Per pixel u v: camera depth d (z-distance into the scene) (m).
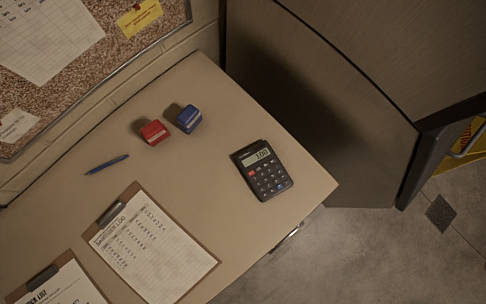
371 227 1.383
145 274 0.590
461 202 1.438
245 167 0.645
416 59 0.319
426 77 0.326
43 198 0.618
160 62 0.673
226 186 0.651
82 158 0.647
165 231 0.616
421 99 0.361
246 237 0.627
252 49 0.677
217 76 0.712
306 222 1.375
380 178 0.640
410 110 0.397
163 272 0.594
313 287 1.302
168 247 0.608
